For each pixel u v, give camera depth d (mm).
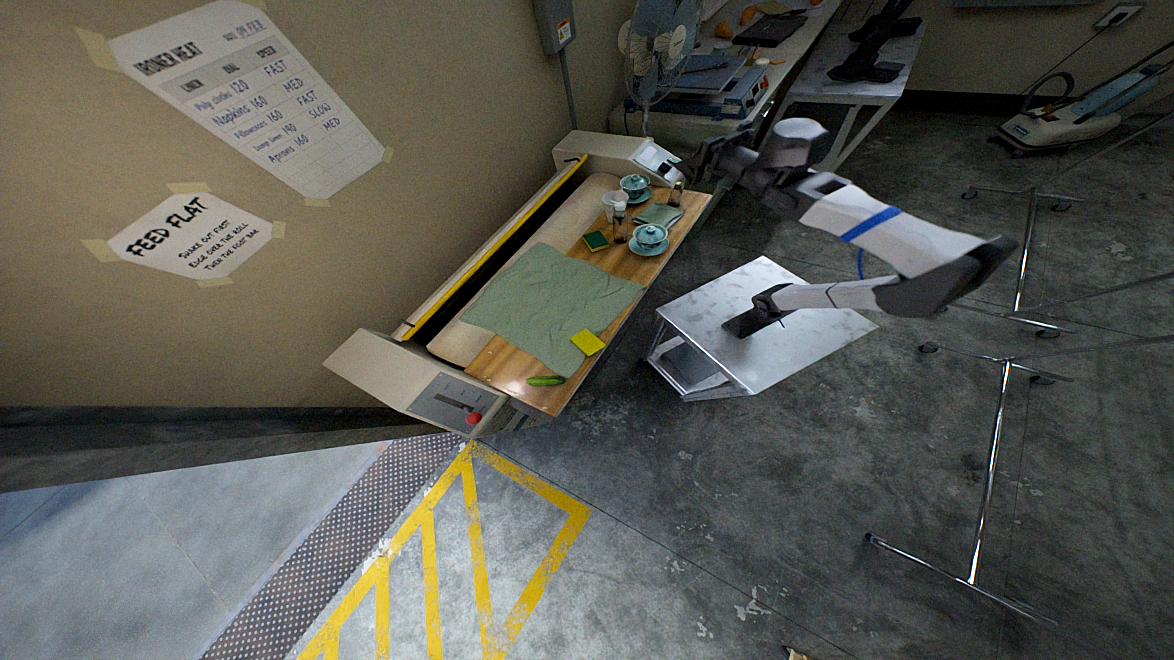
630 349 1665
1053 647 953
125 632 1371
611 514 1305
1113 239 1551
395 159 713
